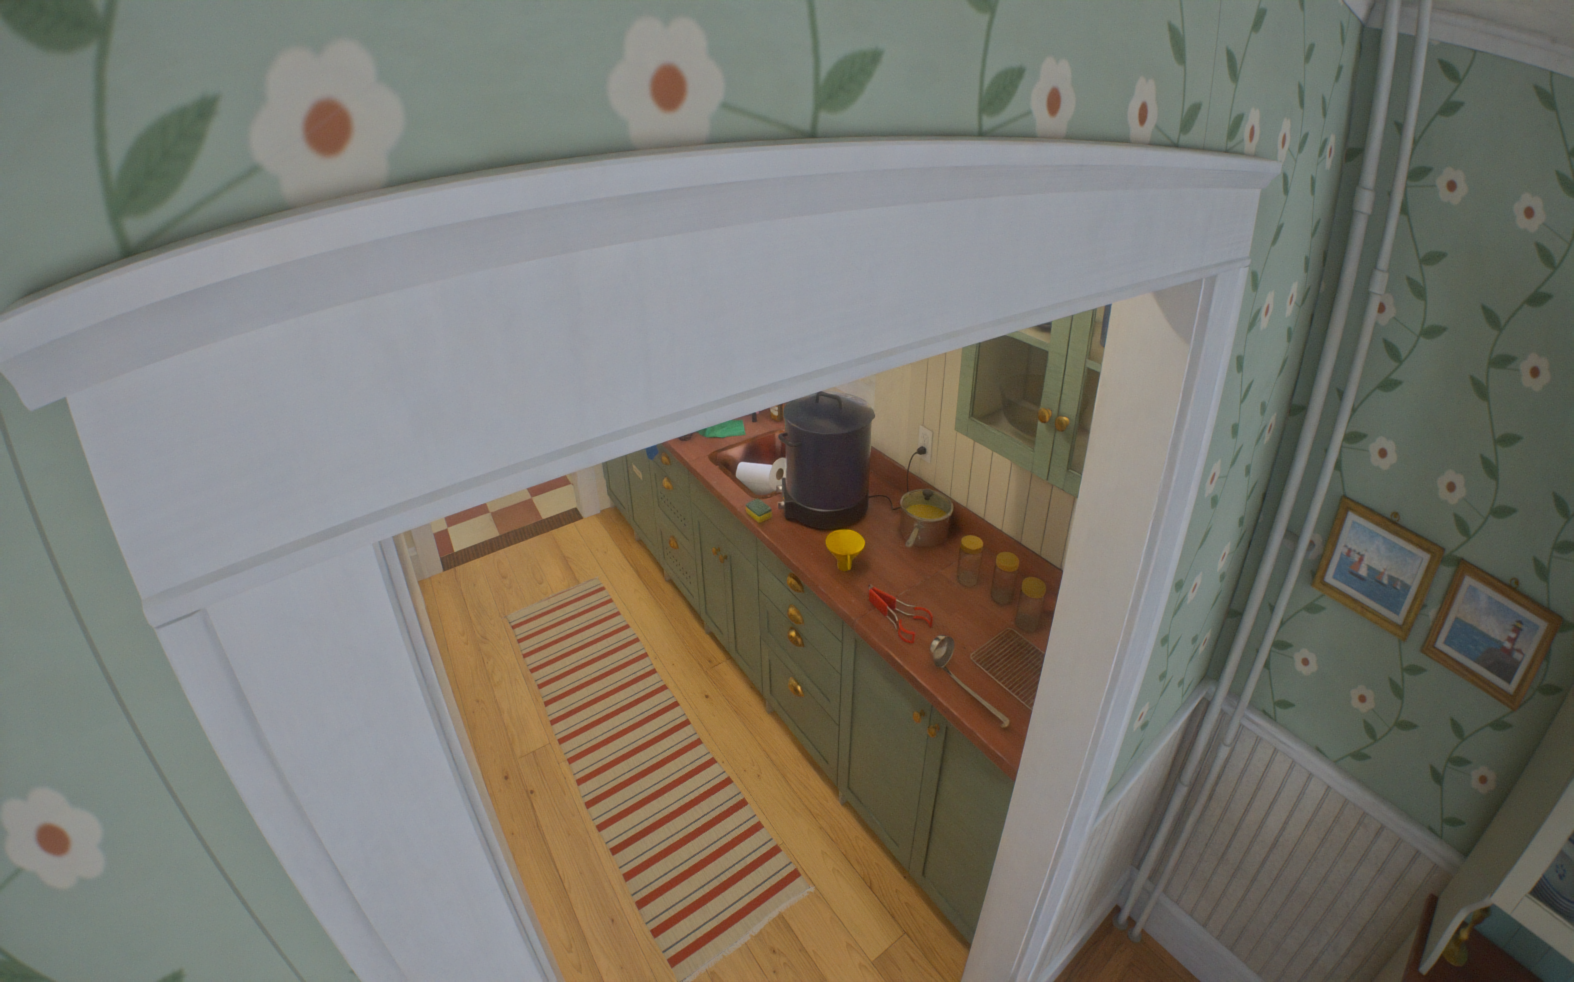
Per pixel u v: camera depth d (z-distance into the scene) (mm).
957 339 491
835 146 348
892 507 2555
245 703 262
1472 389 1025
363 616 293
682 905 2202
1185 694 1616
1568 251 801
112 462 198
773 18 338
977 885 1896
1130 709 1188
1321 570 1384
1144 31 550
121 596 225
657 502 3446
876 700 2123
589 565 3835
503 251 276
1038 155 454
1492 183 898
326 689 290
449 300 273
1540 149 799
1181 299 840
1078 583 1111
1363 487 1270
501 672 3105
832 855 2383
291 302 227
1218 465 1112
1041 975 1811
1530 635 983
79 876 230
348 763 309
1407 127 966
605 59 294
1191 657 1501
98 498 209
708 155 305
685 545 3244
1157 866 1997
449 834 363
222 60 194
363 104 237
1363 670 1337
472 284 277
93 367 180
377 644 301
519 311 295
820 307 405
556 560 3869
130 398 197
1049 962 1820
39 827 210
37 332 154
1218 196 717
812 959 2061
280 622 266
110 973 249
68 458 196
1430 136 977
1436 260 1033
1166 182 613
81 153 168
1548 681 956
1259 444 1275
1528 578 978
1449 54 895
